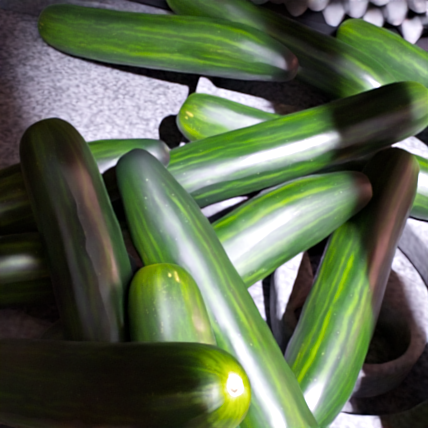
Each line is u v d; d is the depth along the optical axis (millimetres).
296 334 425
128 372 295
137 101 591
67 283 370
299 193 431
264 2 623
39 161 374
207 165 463
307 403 377
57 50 612
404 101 465
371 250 436
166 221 379
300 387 398
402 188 460
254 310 381
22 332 431
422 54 567
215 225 427
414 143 606
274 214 425
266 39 543
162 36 561
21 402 333
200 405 271
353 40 587
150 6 621
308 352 407
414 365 486
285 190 433
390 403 468
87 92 589
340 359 404
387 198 453
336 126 465
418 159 502
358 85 553
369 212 450
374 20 618
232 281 379
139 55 572
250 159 462
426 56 566
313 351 406
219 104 506
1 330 430
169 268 355
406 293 484
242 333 367
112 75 604
